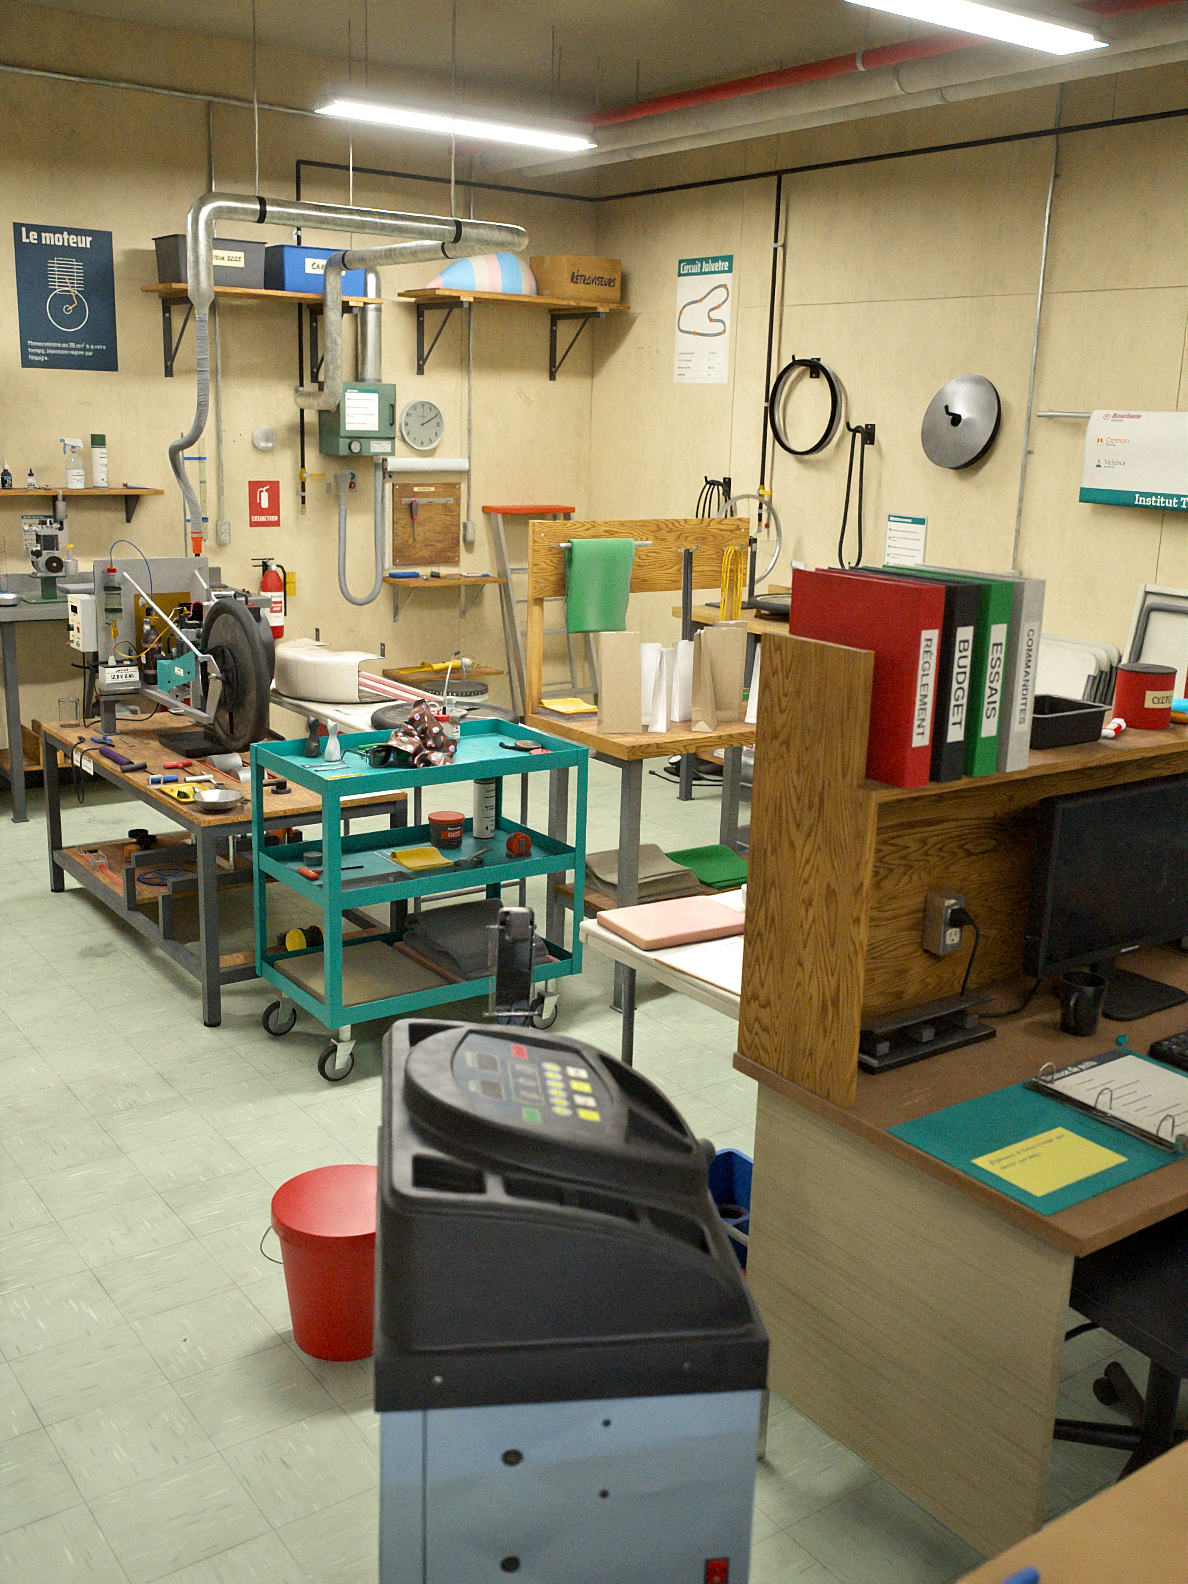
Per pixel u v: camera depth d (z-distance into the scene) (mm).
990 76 5146
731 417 7408
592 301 7697
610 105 7872
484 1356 1546
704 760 7189
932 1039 2569
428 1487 1578
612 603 4722
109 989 4663
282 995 4351
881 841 2610
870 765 2286
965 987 2682
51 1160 3616
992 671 2292
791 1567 2416
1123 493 5582
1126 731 2714
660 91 7543
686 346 7614
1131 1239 2524
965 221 6135
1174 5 4544
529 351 8016
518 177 7757
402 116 6003
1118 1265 2431
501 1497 1593
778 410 7090
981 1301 2177
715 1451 1614
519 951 2329
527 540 8266
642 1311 1576
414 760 4138
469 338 7768
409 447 7730
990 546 6229
